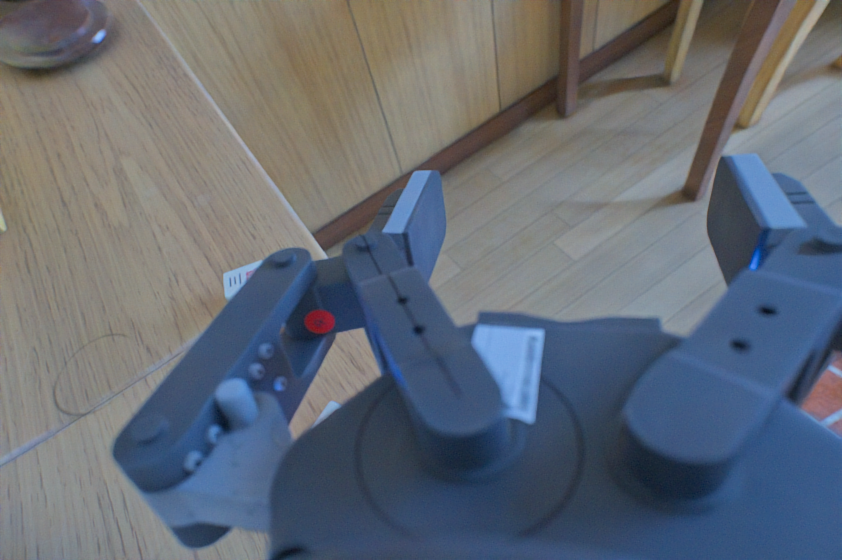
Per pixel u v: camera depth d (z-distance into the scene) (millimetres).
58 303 369
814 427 68
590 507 63
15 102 520
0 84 539
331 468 73
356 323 124
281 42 948
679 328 1048
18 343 356
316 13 949
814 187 1156
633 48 1505
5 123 503
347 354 300
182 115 461
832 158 1186
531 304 1144
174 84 491
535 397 78
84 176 442
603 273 1148
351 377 291
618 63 1493
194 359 95
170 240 380
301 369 117
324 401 287
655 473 61
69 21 541
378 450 74
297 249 122
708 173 1128
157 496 82
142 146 449
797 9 1068
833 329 83
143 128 463
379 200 1334
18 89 531
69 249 397
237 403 87
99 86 513
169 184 415
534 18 1242
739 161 125
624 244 1176
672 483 60
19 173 459
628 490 64
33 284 384
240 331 100
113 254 385
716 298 1066
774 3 837
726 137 1056
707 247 1130
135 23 566
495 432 66
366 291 96
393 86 1145
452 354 75
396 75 1130
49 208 428
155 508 85
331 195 1251
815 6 1051
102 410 314
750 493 62
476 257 1240
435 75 1189
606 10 1360
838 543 58
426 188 140
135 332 341
